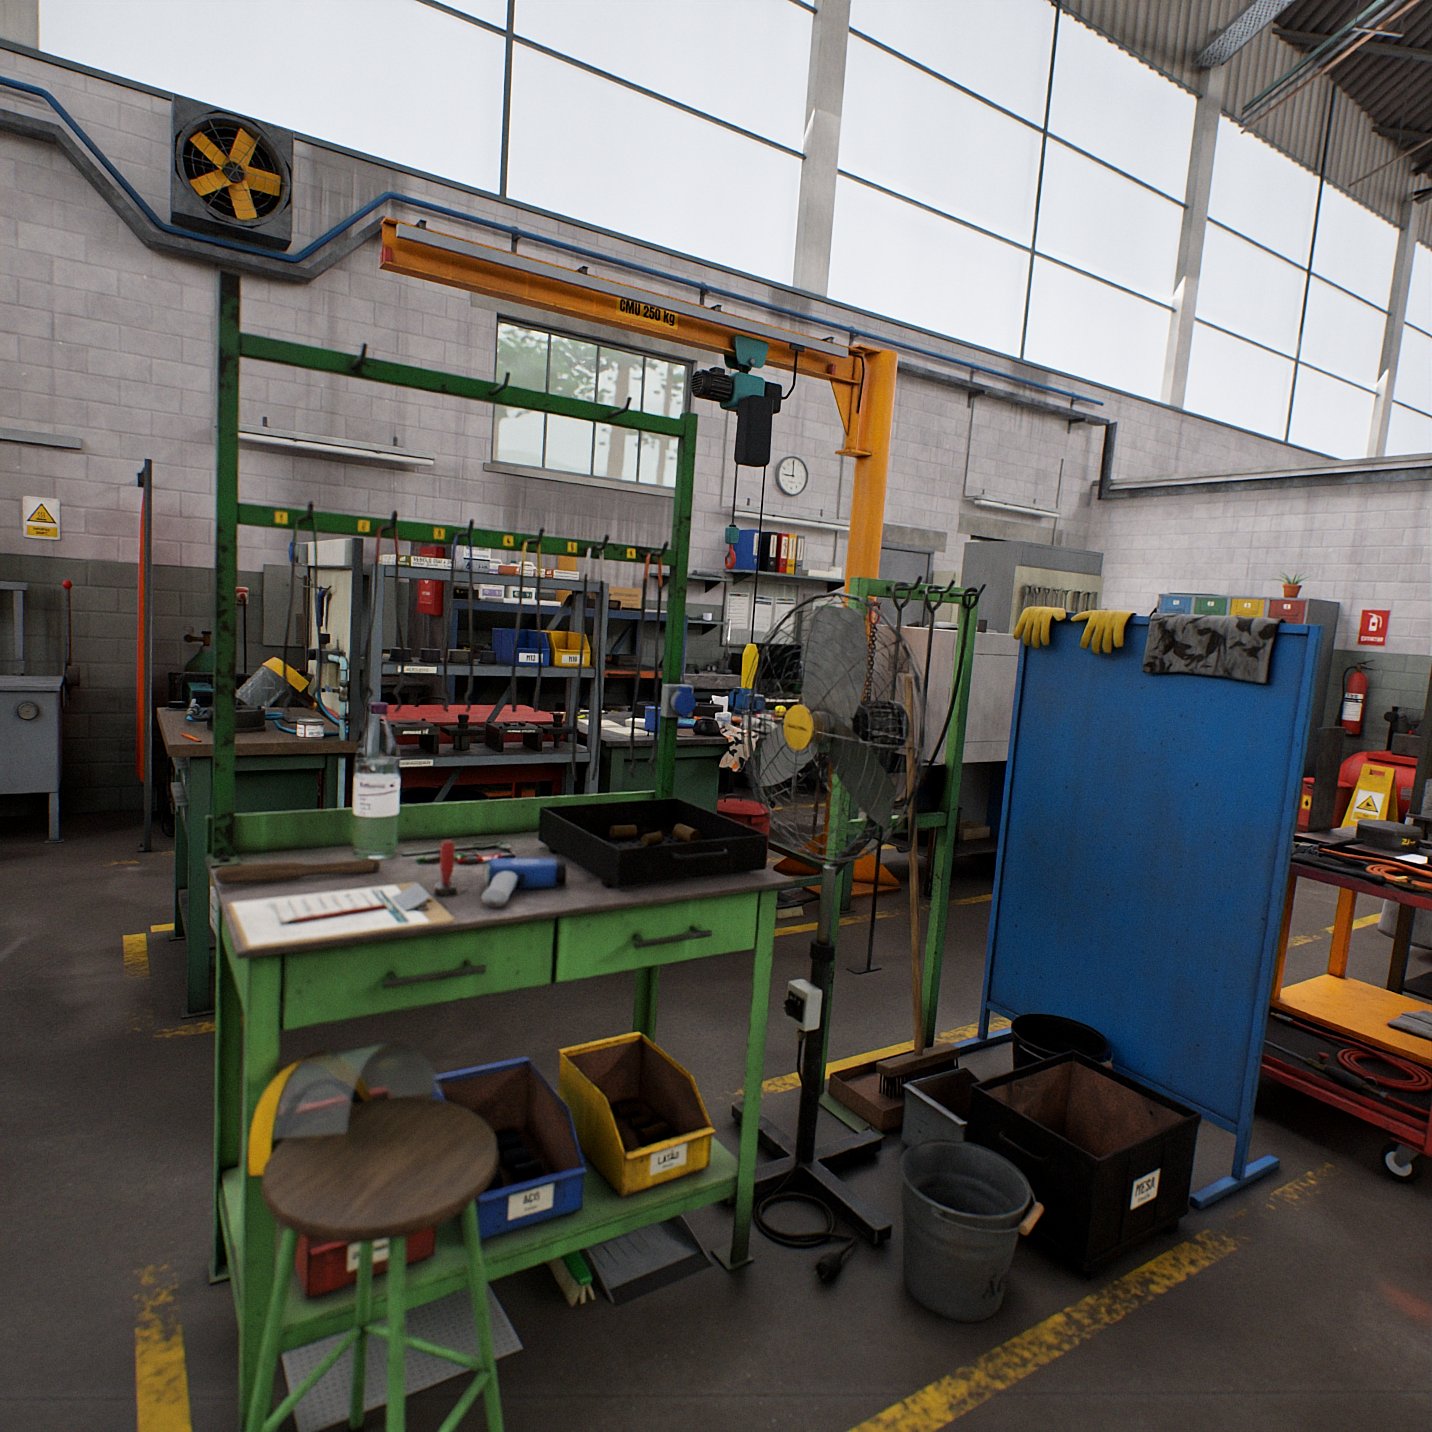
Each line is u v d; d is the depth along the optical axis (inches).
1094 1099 97.96
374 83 227.44
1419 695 292.04
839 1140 97.22
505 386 74.92
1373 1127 111.58
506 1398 65.56
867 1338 73.36
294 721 134.51
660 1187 77.12
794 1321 74.58
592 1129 78.93
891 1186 93.21
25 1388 63.64
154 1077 103.47
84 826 199.28
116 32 199.26
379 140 229.72
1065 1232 82.49
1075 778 113.68
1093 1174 80.16
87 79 193.71
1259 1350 75.03
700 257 281.75
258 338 67.84
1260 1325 77.79
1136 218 389.24
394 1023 120.18
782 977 144.36
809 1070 91.78
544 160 252.36
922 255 328.93
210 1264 75.89
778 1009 132.67
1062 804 115.25
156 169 202.07
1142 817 106.30
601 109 259.04
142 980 127.41
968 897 193.62
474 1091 80.01
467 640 253.28
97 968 130.16
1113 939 109.41
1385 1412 69.79
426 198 232.63
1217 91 399.22
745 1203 80.13
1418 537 292.18
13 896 155.37
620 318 154.06
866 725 88.17
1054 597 222.25
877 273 319.14
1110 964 109.75
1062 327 373.45
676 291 273.31
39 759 183.45
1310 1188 98.04
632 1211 73.97
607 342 266.26
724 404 167.91
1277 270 451.33
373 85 227.38
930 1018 118.68
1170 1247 86.93
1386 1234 91.19
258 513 69.36
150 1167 87.95
